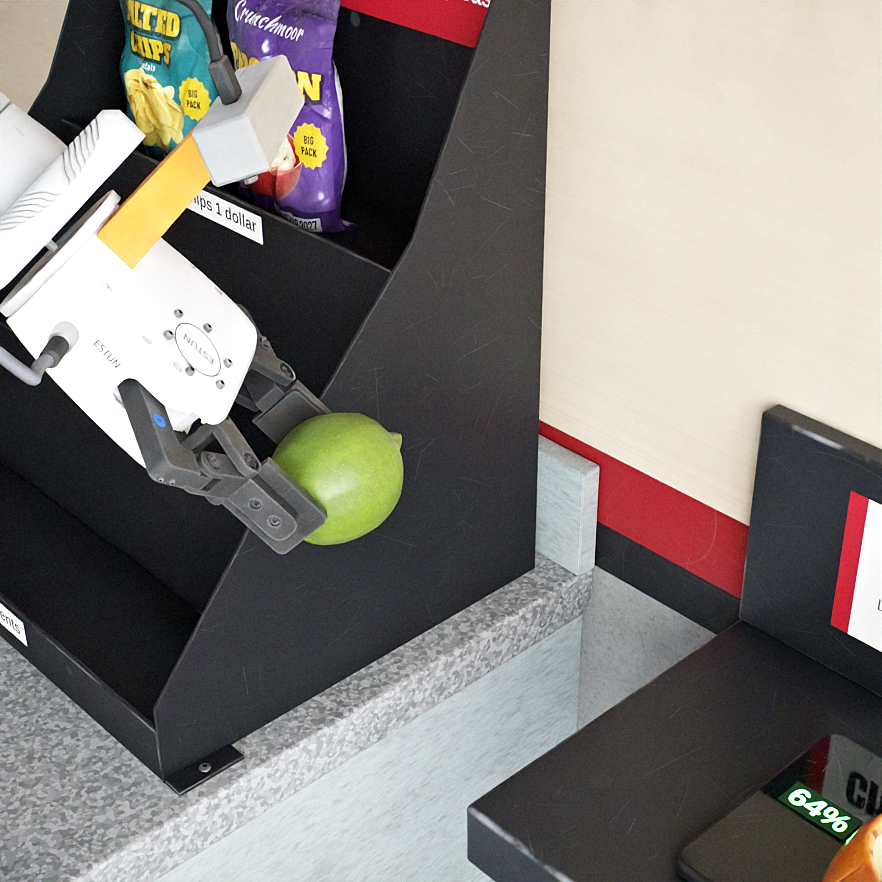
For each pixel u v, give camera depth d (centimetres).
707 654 101.8
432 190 94.0
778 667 100.7
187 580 110.3
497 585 114.3
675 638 113.4
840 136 87.4
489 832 89.4
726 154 93.8
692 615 111.1
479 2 98.9
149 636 108.3
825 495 95.3
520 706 118.9
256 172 64.0
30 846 93.3
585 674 122.9
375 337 95.5
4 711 103.6
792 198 91.4
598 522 115.0
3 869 91.7
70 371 68.8
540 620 114.5
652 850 87.3
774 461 97.4
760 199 93.2
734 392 100.4
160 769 97.4
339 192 109.4
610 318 106.3
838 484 94.2
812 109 88.1
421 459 102.9
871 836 75.7
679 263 99.8
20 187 67.1
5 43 155.7
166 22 114.1
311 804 105.5
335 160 107.9
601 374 109.0
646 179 99.3
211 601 94.4
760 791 89.3
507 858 89.0
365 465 73.4
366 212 113.4
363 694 104.8
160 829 94.6
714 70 92.2
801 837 86.2
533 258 103.0
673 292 101.1
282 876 106.4
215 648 96.2
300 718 102.8
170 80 116.2
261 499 71.2
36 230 63.6
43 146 68.3
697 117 94.4
